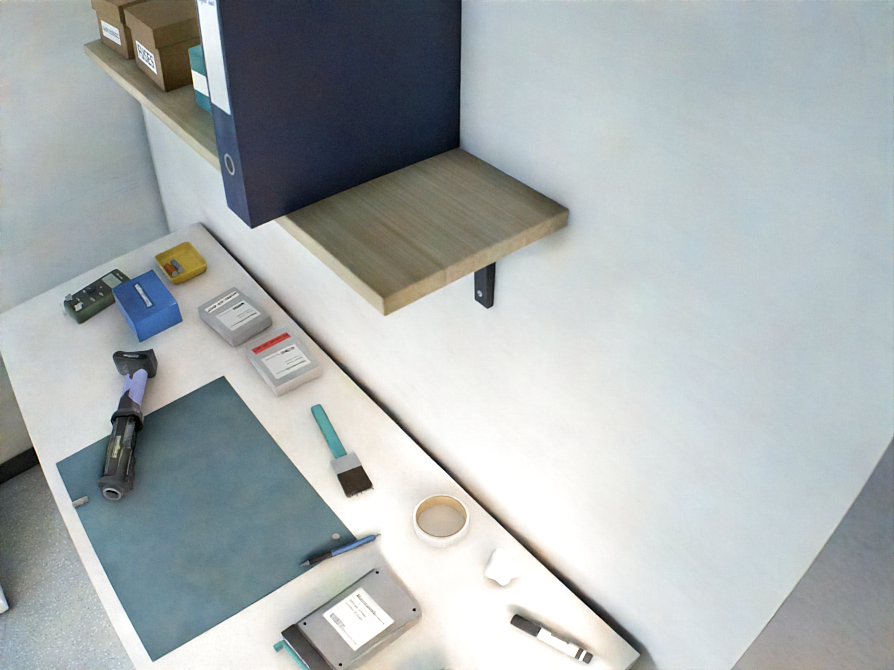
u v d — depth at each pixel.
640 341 0.759
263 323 1.516
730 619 0.821
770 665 0.558
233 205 0.744
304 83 0.674
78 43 1.722
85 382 1.401
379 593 1.047
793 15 0.458
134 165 2.060
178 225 2.135
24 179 1.825
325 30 0.655
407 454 1.282
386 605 1.032
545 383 0.935
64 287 1.644
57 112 1.792
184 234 1.803
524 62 0.711
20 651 1.793
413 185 0.792
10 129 1.715
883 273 0.492
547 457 1.008
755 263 0.595
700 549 0.817
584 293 0.799
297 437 1.308
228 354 1.469
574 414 0.913
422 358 1.183
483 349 1.021
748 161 0.555
